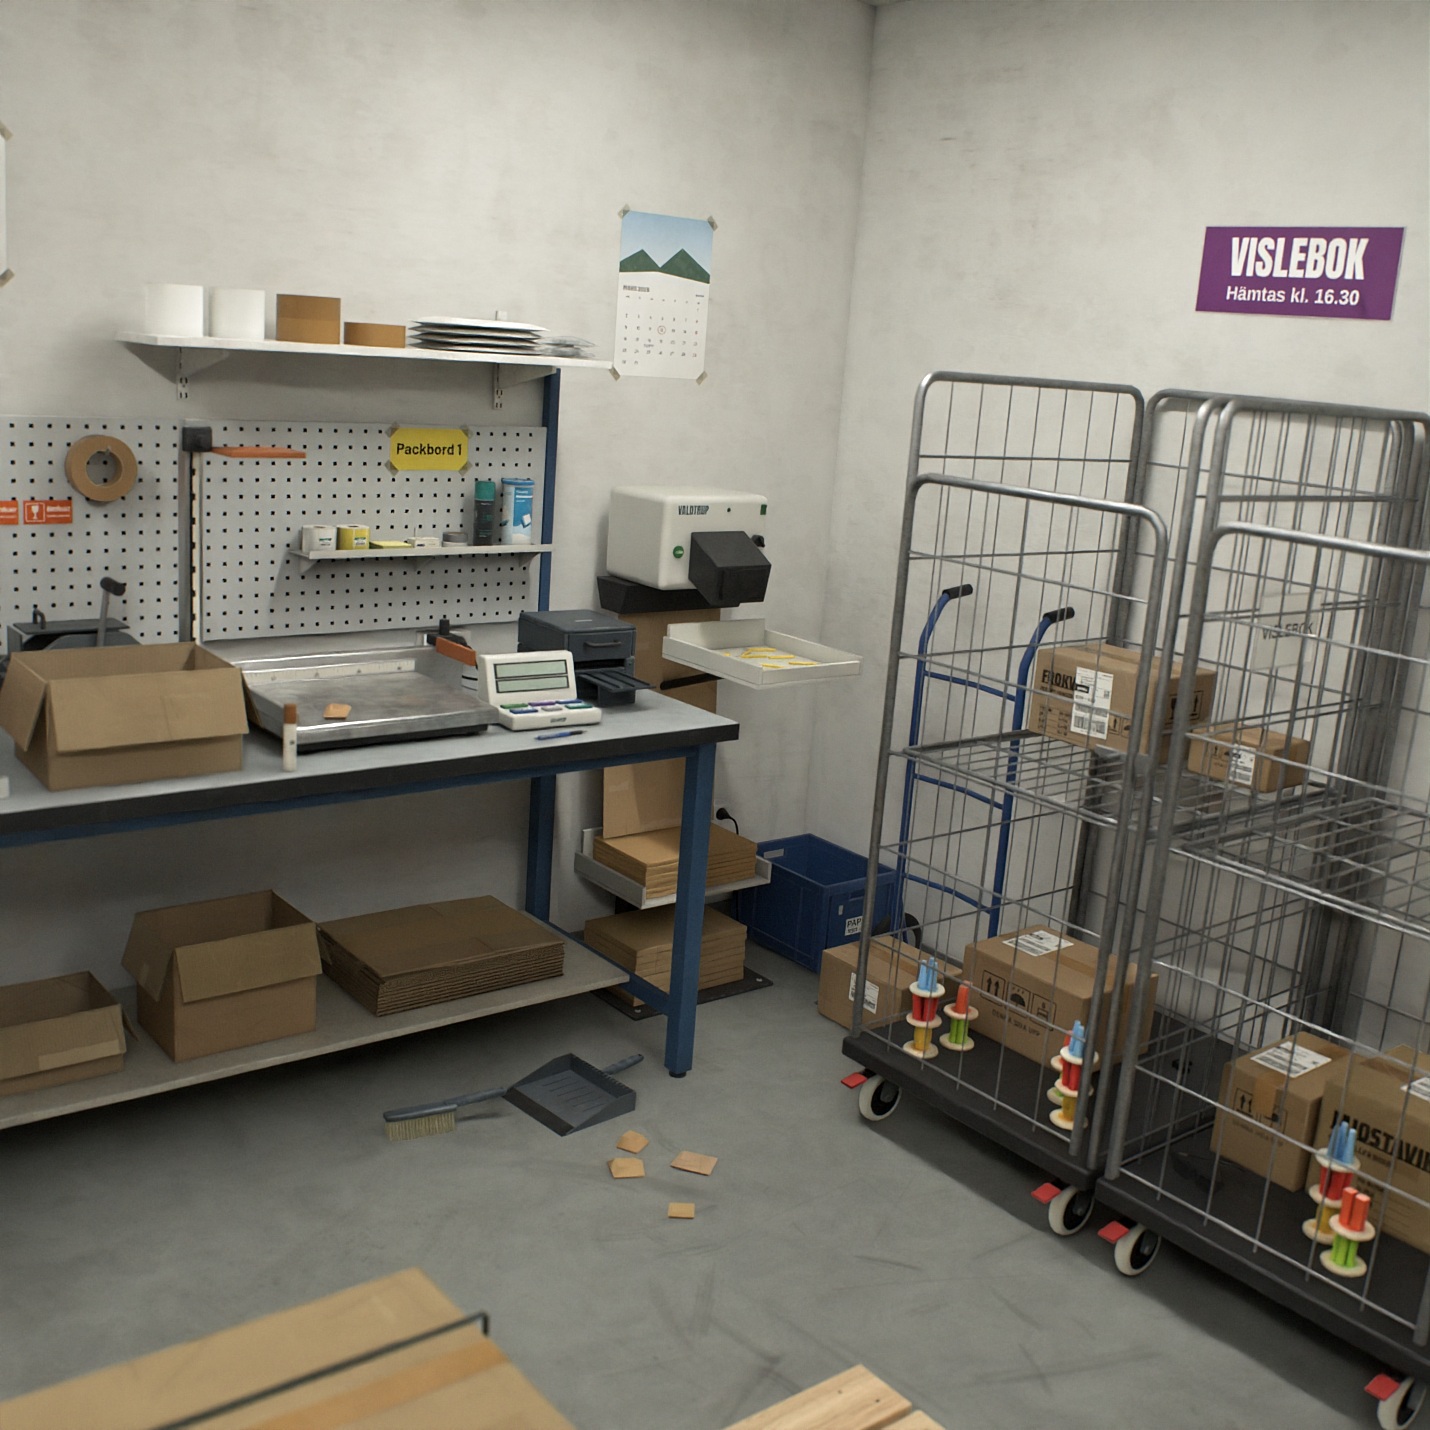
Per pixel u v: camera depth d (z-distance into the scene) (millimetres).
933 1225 3178
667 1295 2876
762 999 4229
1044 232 3929
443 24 3532
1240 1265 2772
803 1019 4122
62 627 3123
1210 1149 3158
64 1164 3143
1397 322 3223
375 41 3441
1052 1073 3464
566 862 4325
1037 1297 2951
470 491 3828
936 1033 3629
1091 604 3766
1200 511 3648
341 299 3537
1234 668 3577
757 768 4700
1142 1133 3215
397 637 3831
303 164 3406
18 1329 2619
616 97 3861
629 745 3340
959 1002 3535
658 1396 2593
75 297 3172
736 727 3522
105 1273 2798
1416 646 3259
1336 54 3266
